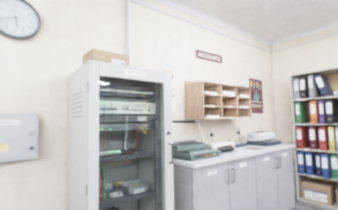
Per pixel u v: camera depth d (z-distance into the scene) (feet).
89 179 3.939
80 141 4.412
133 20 6.833
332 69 9.161
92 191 3.957
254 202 6.968
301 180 10.319
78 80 4.690
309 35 10.764
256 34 11.078
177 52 7.896
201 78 8.597
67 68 5.527
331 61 9.980
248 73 10.745
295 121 10.339
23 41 4.981
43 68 5.194
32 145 4.689
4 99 4.695
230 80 9.780
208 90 8.307
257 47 11.401
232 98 8.546
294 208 9.386
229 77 9.748
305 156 10.053
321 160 9.189
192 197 5.371
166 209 4.946
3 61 4.729
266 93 11.723
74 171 4.757
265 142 8.526
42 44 5.216
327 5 8.384
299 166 9.987
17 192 4.725
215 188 5.858
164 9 7.653
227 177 6.205
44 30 5.263
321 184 9.541
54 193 5.159
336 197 9.540
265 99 11.613
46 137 5.135
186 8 8.260
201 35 8.770
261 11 8.760
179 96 7.812
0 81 4.673
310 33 10.708
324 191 9.209
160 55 7.403
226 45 9.771
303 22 9.828
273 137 9.285
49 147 5.159
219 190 5.953
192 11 8.467
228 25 9.843
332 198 9.177
